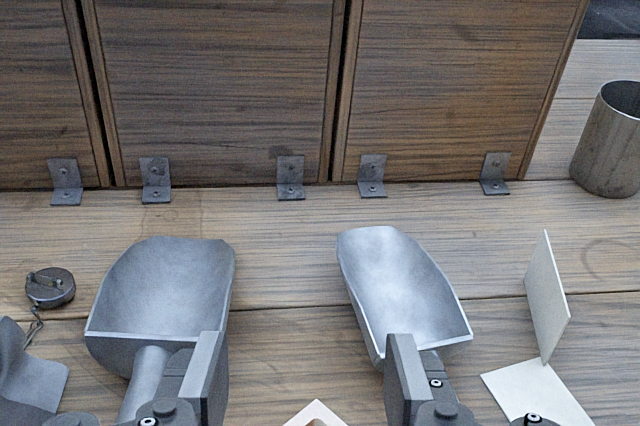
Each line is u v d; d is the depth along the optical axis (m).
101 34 0.444
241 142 0.521
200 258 0.480
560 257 0.518
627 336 0.465
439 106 0.520
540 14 0.474
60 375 0.403
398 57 0.485
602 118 0.540
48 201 0.519
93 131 0.496
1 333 0.352
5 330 0.353
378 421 0.401
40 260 0.474
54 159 0.508
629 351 0.455
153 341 0.372
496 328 0.461
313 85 0.492
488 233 0.532
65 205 0.516
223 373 0.174
